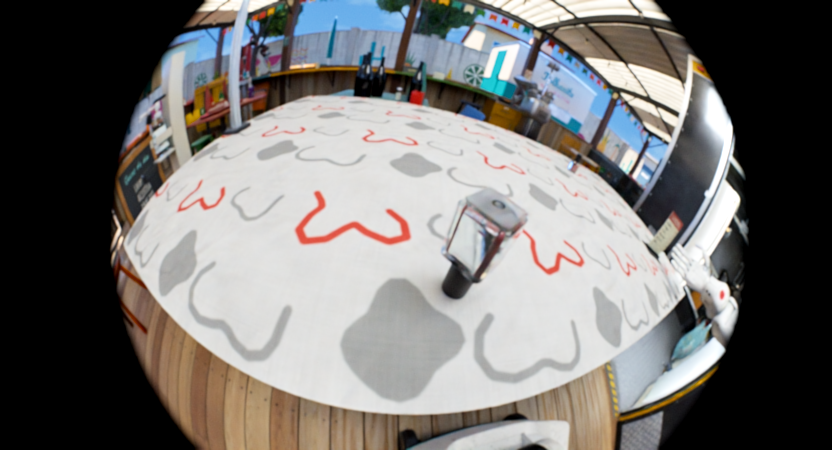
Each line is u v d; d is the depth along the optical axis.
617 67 1.460
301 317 0.101
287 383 0.069
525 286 0.163
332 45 3.241
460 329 0.124
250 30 2.119
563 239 0.238
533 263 0.188
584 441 0.386
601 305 0.163
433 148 0.349
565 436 0.270
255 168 0.196
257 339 0.078
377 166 0.254
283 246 0.133
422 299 0.135
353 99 0.619
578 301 0.162
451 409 0.083
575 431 0.466
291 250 0.133
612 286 0.192
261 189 0.171
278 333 0.088
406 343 0.109
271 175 0.193
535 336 0.127
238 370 0.424
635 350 0.857
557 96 3.969
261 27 2.366
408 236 0.175
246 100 0.949
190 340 0.335
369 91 0.857
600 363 0.109
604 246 0.264
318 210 0.171
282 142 0.263
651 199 0.739
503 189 0.294
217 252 0.103
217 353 0.056
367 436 0.451
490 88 4.671
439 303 0.135
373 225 0.175
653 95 1.194
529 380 0.100
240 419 0.250
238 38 0.117
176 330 0.291
